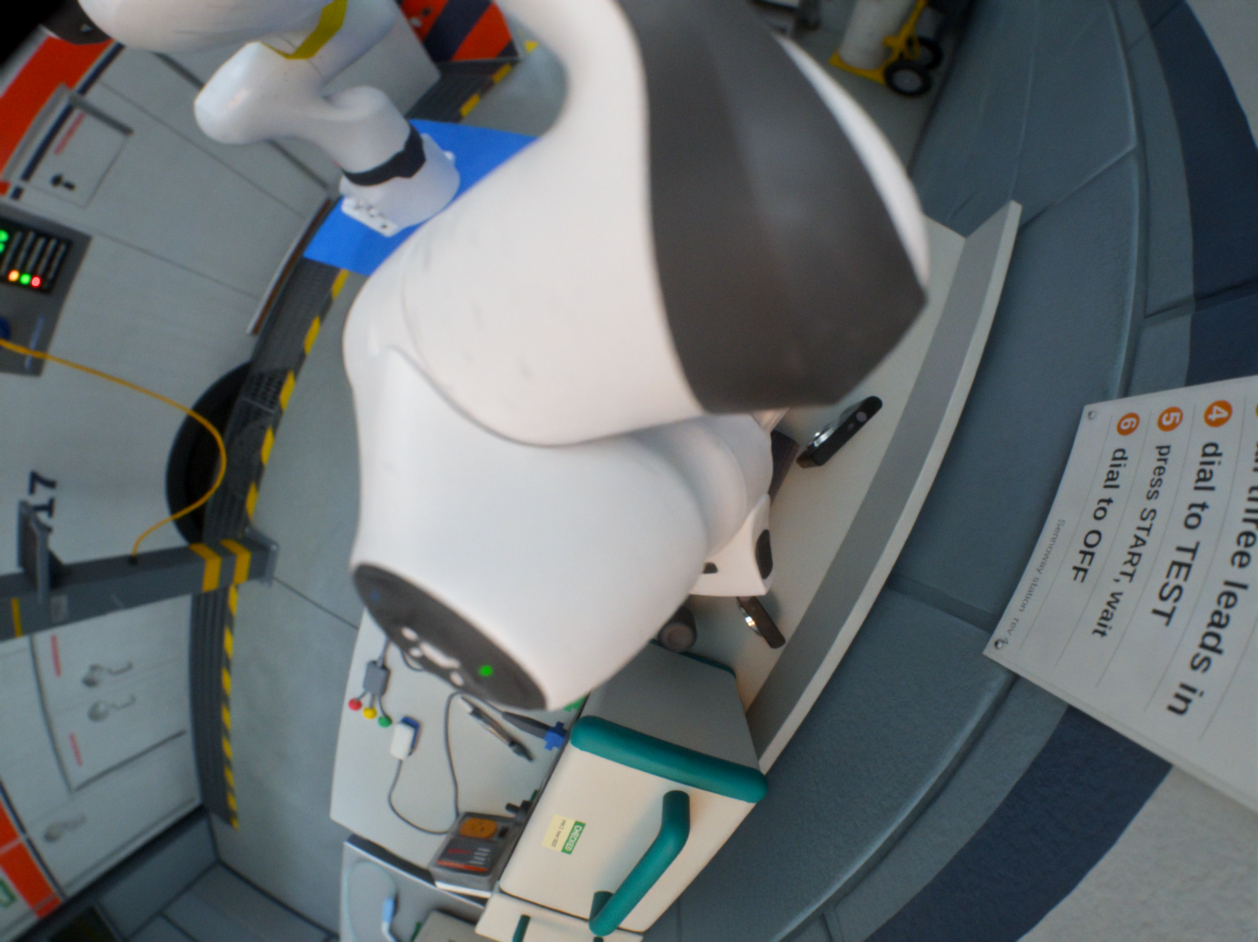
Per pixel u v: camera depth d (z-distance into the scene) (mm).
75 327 522
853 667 368
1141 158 163
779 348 75
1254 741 64
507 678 102
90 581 604
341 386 1279
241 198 822
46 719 601
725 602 468
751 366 82
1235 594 92
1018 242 345
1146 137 150
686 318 74
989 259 348
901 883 180
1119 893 80
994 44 545
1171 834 77
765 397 94
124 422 827
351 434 1296
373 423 105
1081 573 177
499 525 107
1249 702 72
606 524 123
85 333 564
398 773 488
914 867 180
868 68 1101
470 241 80
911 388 445
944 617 283
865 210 58
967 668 236
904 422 431
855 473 454
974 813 170
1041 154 314
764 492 229
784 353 76
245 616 1366
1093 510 182
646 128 54
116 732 951
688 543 150
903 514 358
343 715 487
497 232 76
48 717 613
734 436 198
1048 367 263
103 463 791
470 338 92
